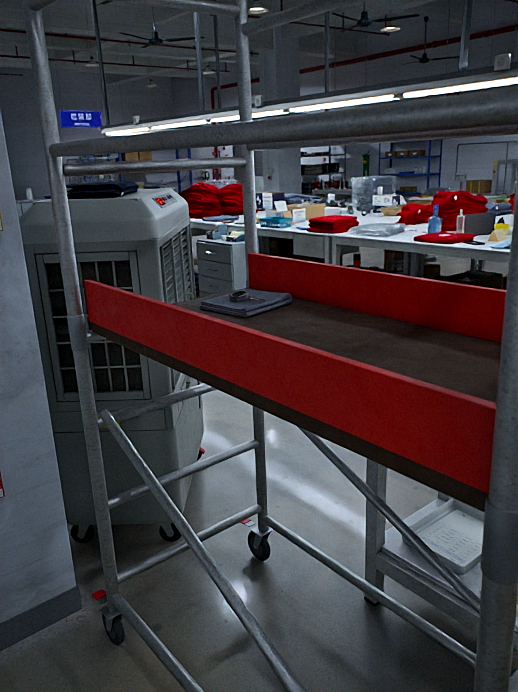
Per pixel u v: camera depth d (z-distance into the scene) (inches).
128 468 93.18
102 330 63.75
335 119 30.00
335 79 626.49
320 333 57.28
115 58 690.89
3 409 73.11
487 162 517.12
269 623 81.96
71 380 90.26
